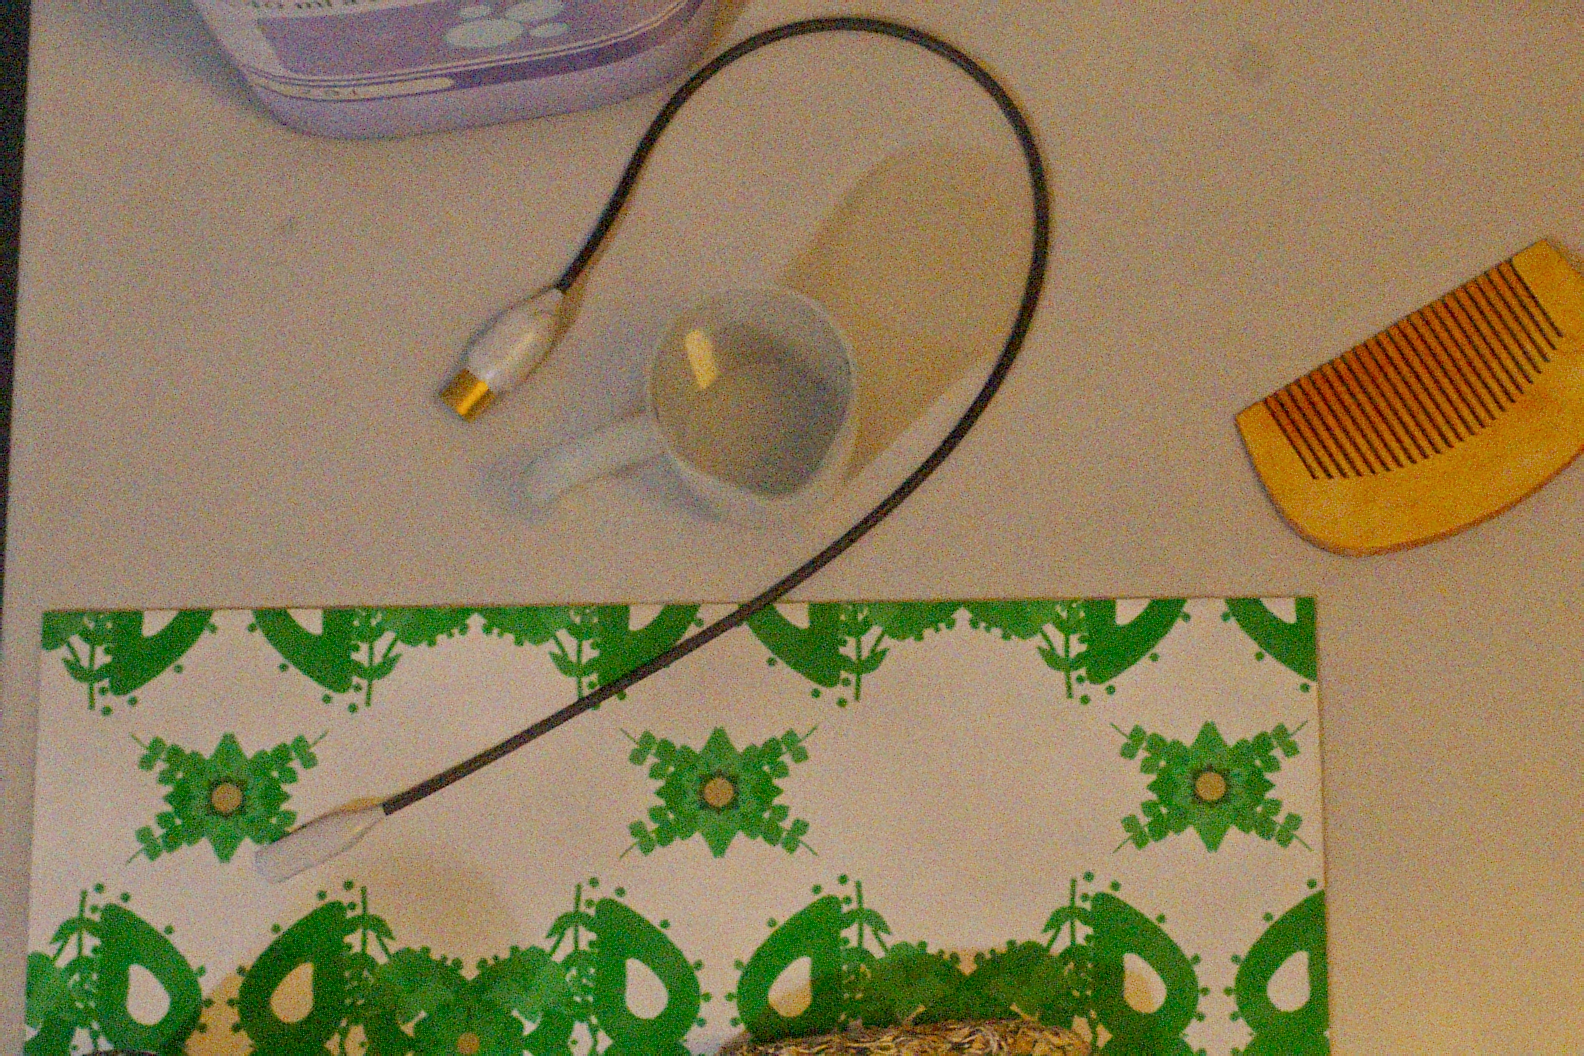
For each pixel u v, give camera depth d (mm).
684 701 808
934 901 798
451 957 796
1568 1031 793
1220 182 837
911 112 841
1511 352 822
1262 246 833
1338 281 831
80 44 846
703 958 795
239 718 808
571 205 836
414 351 829
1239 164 838
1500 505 808
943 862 800
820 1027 792
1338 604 814
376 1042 791
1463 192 836
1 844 804
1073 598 815
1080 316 830
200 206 837
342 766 805
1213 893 798
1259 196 836
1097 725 807
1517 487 809
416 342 829
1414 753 807
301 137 840
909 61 844
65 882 800
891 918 797
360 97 799
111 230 835
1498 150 838
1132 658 810
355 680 810
